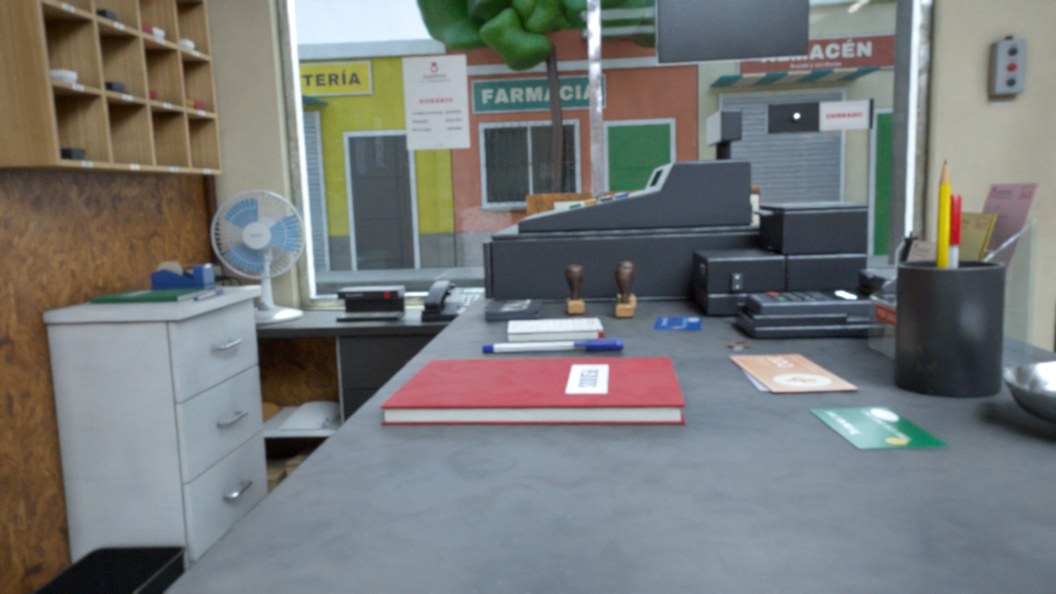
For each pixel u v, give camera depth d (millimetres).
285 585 334
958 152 2415
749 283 964
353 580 336
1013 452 466
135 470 1852
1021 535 359
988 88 2385
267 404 2592
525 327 895
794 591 315
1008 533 361
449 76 2581
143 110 1968
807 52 2430
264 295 2442
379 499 424
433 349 836
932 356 587
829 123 2503
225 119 2569
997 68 2335
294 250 2652
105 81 1966
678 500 408
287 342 2636
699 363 724
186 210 2450
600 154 2558
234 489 2076
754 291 965
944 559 338
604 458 476
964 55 2378
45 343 1819
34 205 1796
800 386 623
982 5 2358
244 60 2540
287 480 459
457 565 345
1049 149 2395
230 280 2484
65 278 1891
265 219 2358
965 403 569
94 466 1858
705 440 503
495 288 1155
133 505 1863
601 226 1152
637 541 362
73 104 1798
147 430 1837
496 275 1153
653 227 1147
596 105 2539
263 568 350
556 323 915
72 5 1769
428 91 2593
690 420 548
